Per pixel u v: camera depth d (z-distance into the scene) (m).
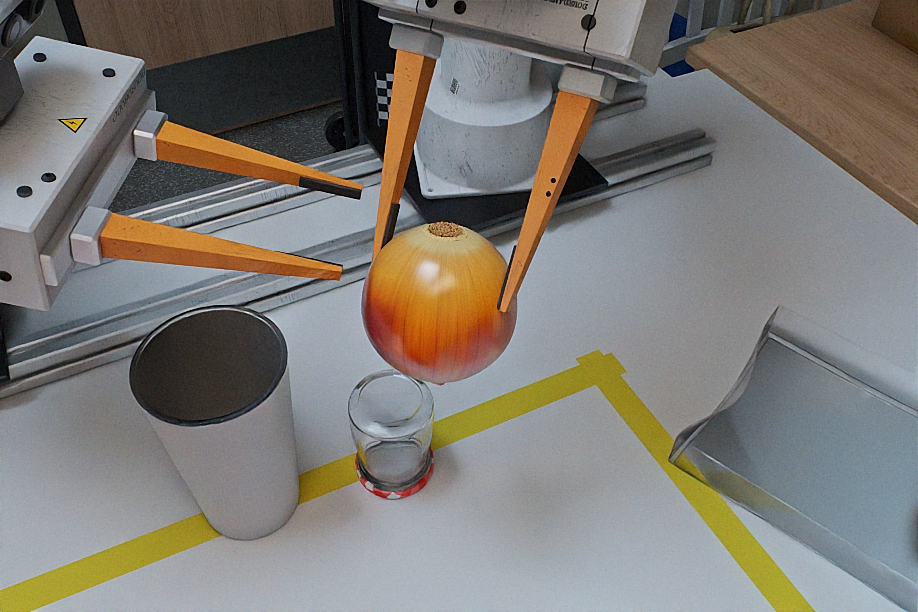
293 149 2.289
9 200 0.328
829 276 0.735
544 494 0.573
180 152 0.408
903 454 0.602
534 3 0.342
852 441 0.609
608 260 0.743
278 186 0.759
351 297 0.703
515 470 0.586
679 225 0.780
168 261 0.364
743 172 0.842
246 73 2.244
